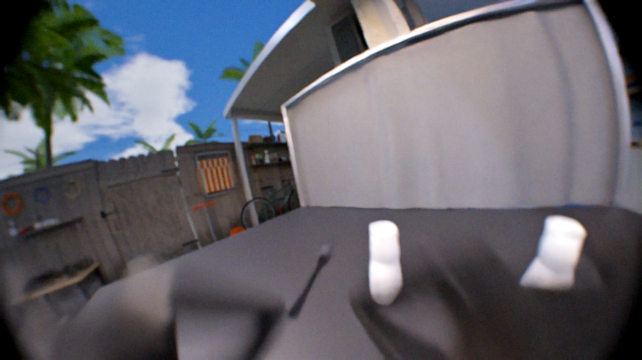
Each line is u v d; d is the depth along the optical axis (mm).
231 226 2263
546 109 139
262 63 1317
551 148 154
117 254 915
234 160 2349
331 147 704
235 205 2345
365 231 421
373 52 414
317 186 822
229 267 331
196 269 322
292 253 373
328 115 666
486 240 209
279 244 438
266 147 2865
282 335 147
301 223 603
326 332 147
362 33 890
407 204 526
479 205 344
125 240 1038
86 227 649
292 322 168
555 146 143
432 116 390
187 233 1726
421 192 486
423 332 112
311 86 643
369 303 52
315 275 271
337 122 649
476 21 174
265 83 1730
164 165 1504
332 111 648
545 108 140
